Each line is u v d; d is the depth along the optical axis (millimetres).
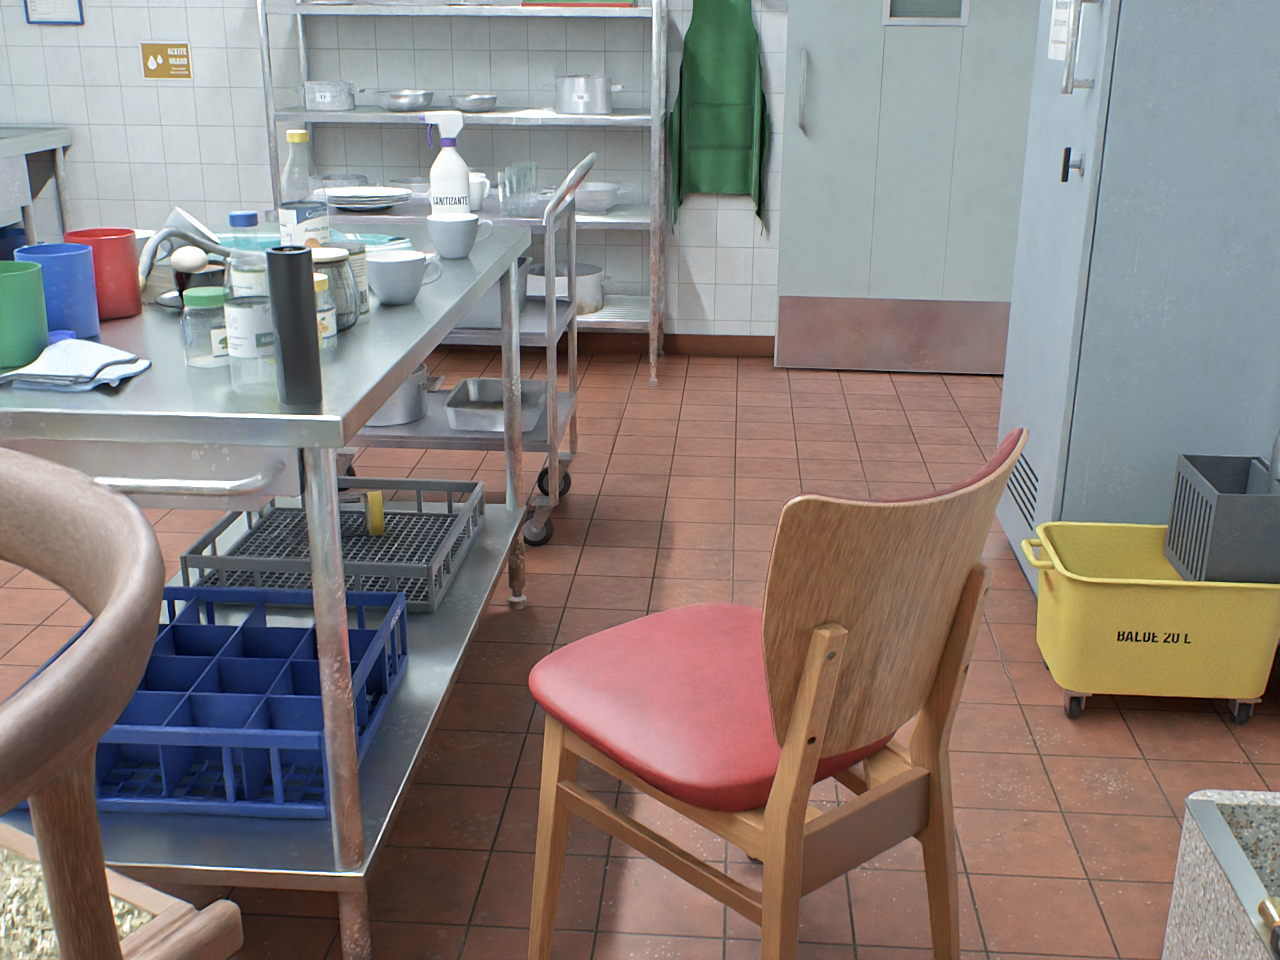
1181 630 2634
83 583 1270
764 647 1524
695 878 1758
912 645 1630
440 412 3755
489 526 3069
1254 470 2754
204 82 5413
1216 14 2600
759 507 3920
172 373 1783
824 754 1642
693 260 5511
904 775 1799
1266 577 2606
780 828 1632
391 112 5005
